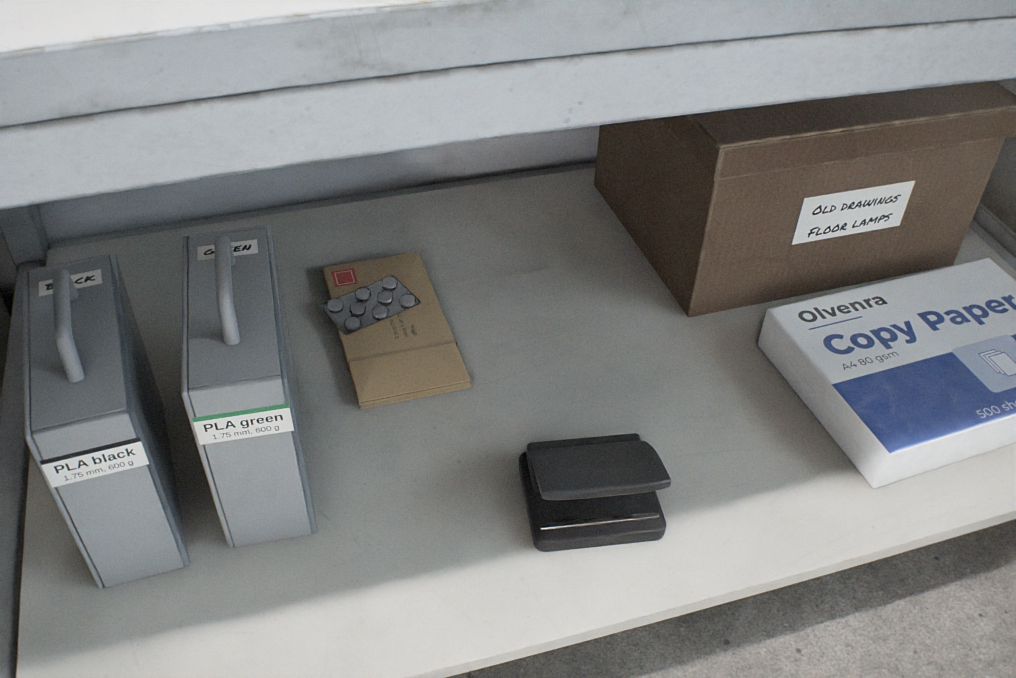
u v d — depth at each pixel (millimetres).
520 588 778
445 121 355
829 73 393
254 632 740
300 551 798
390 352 963
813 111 935
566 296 1059
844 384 893
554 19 339
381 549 803
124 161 327
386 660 726
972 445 879
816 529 830
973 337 949
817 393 918
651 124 1027
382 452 883
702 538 820
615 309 1045
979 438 874
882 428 852
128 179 332
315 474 861
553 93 361
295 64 321
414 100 345
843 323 959
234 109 327
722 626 987
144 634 734
